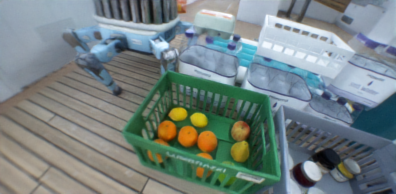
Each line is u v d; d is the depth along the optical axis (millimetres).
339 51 343
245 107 581
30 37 602
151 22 582
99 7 566
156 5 524
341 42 388
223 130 587
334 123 407
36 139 468
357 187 432
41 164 413
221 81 547
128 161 462
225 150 524
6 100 570
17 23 548
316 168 395
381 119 463
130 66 856
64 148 460
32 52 624
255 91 512
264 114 449
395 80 364
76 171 416
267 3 1644
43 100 596
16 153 424
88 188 389
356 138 410
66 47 769
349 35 2242
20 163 405
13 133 470
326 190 443
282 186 283
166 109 583
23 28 571
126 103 643
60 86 672
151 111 443
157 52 557
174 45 1116
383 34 1685
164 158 355
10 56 553
